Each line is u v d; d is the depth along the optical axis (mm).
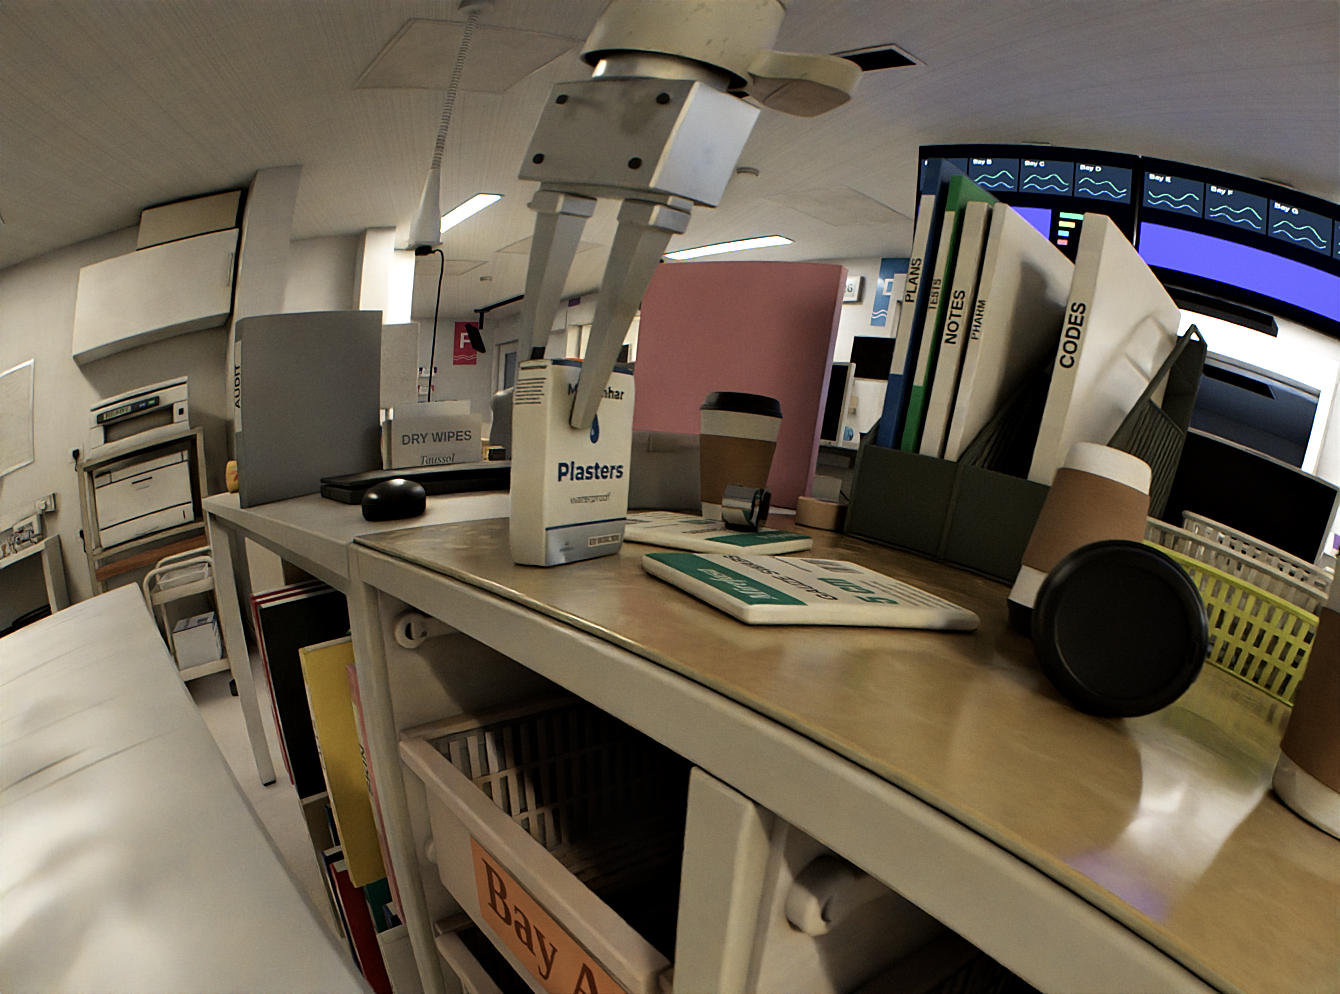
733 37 82
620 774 635
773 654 217
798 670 207
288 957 76
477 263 3400
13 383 1044
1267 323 1067
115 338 1223
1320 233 657
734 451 434
